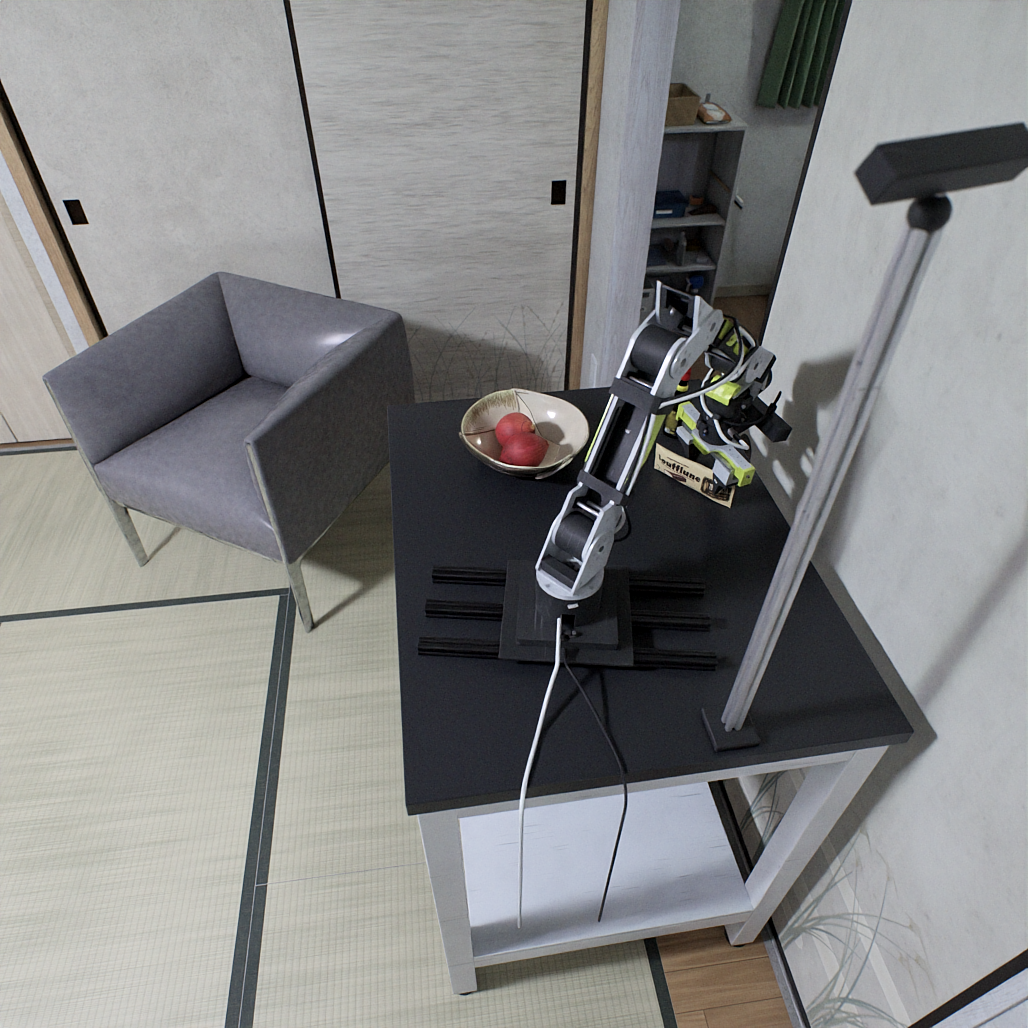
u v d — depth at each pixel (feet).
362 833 5.777
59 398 6.339
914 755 3.419
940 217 1.605
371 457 7.227
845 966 4.252
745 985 5.028
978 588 2.908
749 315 11.865
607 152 7.432
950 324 2.929
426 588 3.733
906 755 3.481
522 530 4.040
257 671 6.876
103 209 7.670
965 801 3.098
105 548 8.033
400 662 3.404
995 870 2.957
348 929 5.277
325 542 8.108
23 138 7.133
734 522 4.090
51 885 5.490
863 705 3.244
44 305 8.181
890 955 3.773
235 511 6.394
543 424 4.640
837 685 3.319
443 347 9.212
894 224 3.216
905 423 3.265
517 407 4.660
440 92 7.265
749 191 11.169
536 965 5.113
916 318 3.128
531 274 8.703
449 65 7.116
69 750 6.287
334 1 6.650
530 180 7.960
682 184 10.896
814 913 4.580
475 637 3.509
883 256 3.312
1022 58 2.476
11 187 7.293
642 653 3.374
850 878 4.105
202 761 6.217
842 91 3.507
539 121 7.568
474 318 8.996
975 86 2.690
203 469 6.582
